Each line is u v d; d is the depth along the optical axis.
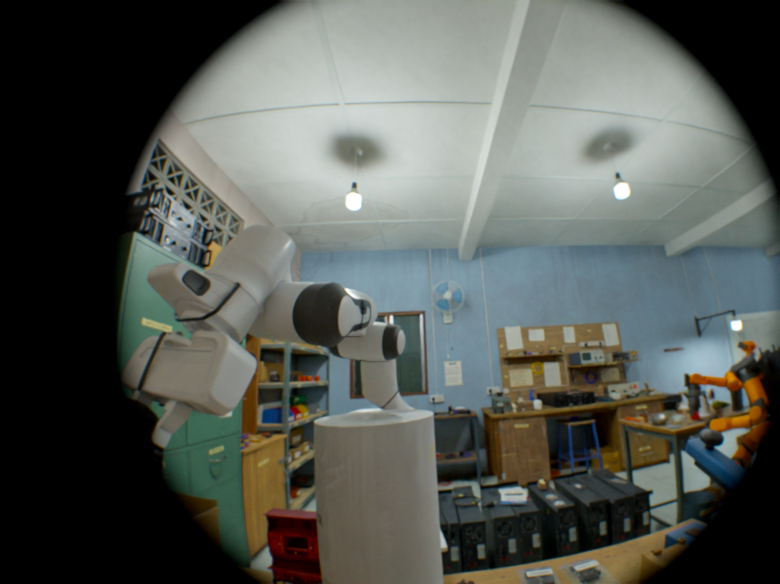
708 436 0.472
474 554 1.492
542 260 4.546
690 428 1.685
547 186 3.081
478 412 3.924
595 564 0.534
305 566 0.510
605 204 3.475
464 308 4.263
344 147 2.359
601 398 3.499
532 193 3.197
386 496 0.401
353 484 0.399
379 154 2.479
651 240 4.588
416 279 4.316
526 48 1.445
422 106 2.024
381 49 1.591
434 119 2.156
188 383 0.254
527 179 2.949
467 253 4.178
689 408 1.837
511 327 4.226
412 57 1.661
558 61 1.715
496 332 4.212
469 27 1.497
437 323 4.179
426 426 0.475
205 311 0.312
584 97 1.990
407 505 0.411
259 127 2.036
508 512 1.630
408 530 0.402
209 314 0.308
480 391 3.994
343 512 0.392
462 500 1.854
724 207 3.543
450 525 1.496
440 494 1.978
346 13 1.352
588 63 1.720
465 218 3.593
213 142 2.088
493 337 4.190
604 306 4.438
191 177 2.057
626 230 4.200
